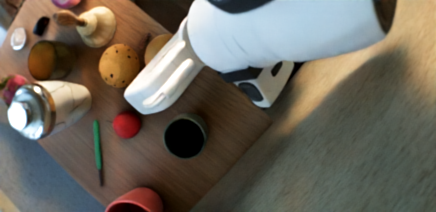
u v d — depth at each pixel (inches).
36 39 20.38
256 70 9.58
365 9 5.11
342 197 11.03
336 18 5.67
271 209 15.96
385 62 15.85
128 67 18.02
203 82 20.36
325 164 14.47
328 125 17.63
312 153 16.84
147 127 20.96
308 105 23.97
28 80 20.89
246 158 28.72
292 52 7.44
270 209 16.07
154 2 39.54
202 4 9.37
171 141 19.16
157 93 10.61
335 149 14.65
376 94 14.47
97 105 20.90
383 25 5.44
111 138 21.20
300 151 18.65
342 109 17.36
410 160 8.64
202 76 20.31
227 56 9.31
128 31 20.06
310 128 19.99
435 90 9.52
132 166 21.43
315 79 27.54
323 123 18.57
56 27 20.19
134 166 21.42
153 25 19.95
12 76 17.50
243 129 20.70
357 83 17.87
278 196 16.50
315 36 6.42
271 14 6.77
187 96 20.54
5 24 38.79
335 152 14.42
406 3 18.02
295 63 39.97
